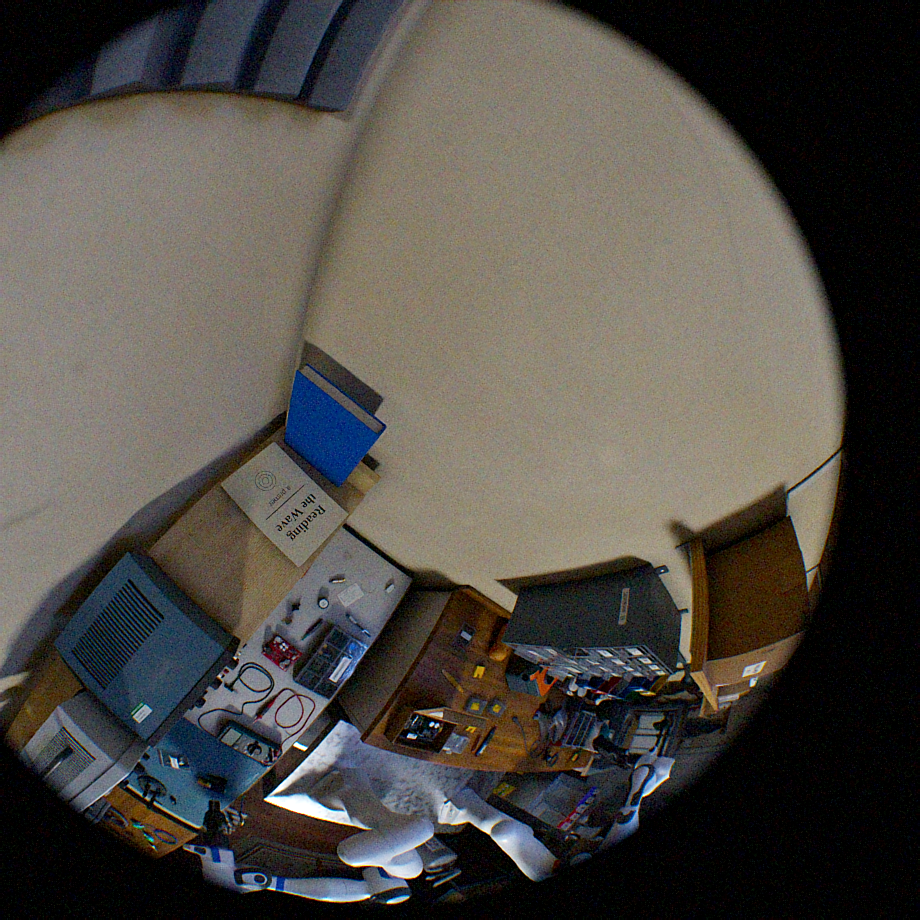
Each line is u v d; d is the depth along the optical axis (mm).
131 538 315
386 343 336
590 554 342
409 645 657
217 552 386
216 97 55
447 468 422
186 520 390
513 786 602
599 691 367
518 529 413
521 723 477
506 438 321
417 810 307
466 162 146
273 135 112
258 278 242
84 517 195
